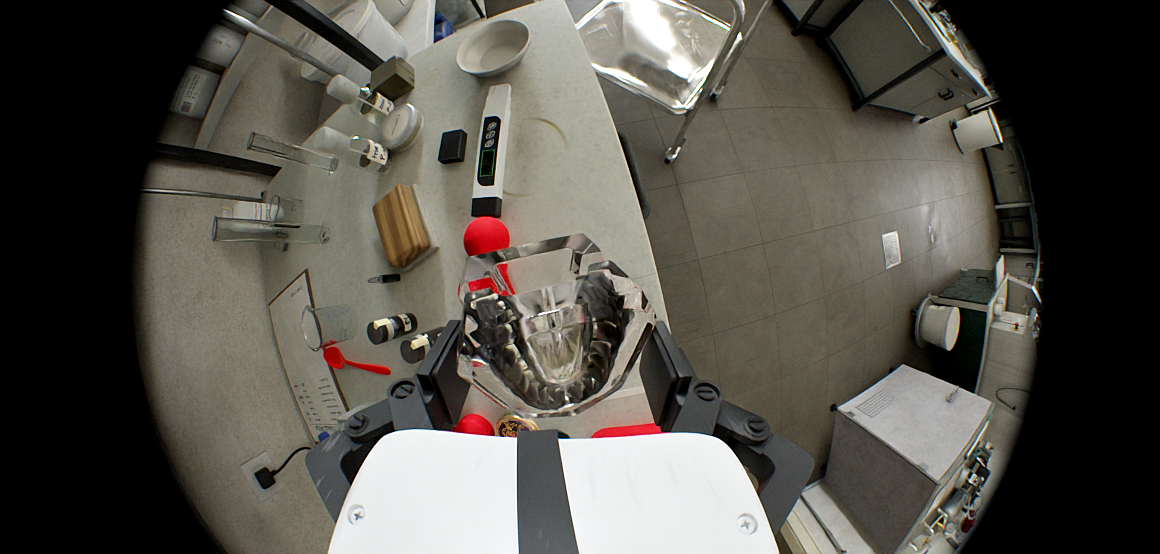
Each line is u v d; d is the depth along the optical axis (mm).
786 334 1104
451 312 281
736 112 1039
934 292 940
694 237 1114
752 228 1084
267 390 292
